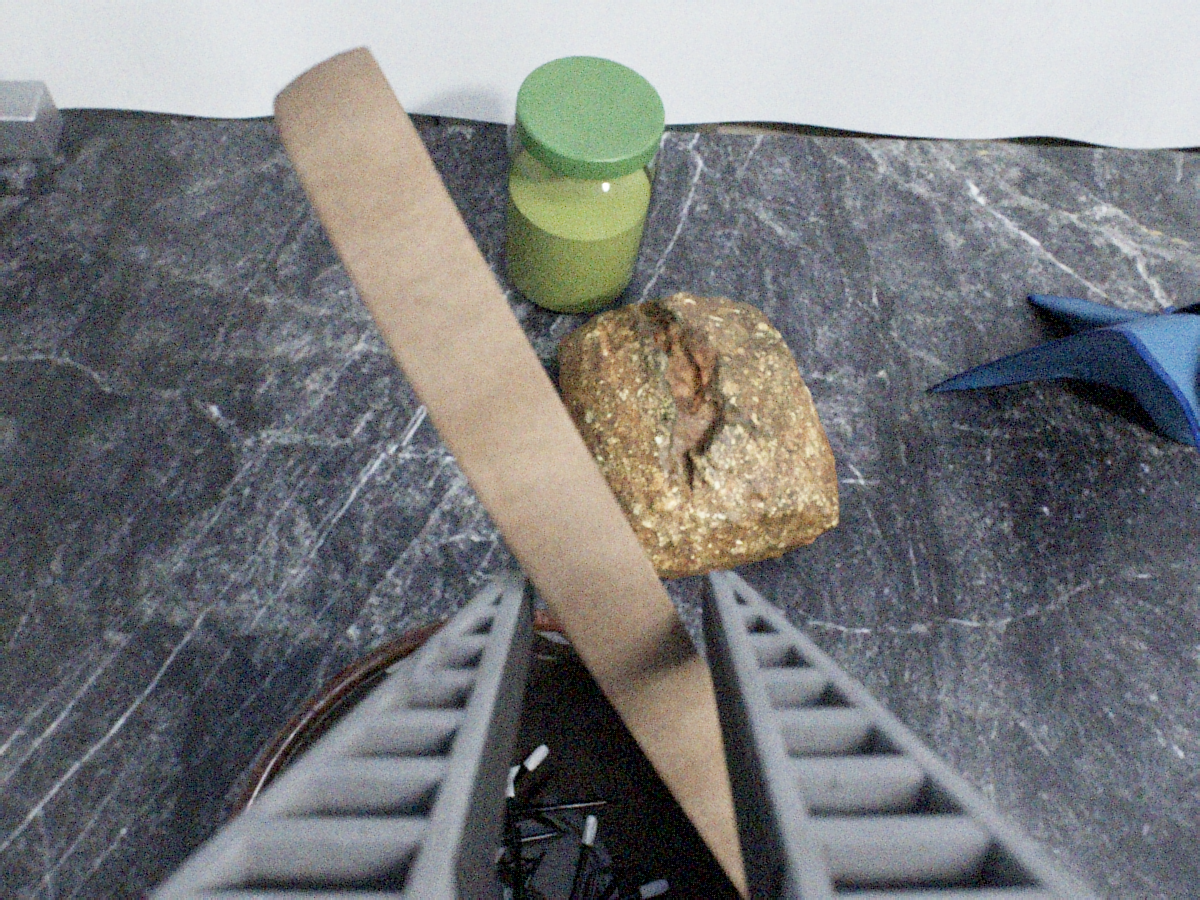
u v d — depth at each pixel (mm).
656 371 478
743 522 476
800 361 602
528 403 132
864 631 520
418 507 519
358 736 104
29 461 500
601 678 148
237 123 634
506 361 131
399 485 524
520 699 132
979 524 563
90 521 490
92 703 447
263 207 603
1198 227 717
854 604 527
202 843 425
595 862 435
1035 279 666
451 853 83
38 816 421
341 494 516
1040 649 529
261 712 456
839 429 581
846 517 553
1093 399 621
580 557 139
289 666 469
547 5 582
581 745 437
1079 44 658
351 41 604
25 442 505
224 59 594
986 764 493
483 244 613
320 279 582
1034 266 672
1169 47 664
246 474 514
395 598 493
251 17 573
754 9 612
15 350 531
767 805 91
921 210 683
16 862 411
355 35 600
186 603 476
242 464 517
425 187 130
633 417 479
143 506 497
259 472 516
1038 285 663
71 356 534
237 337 554
